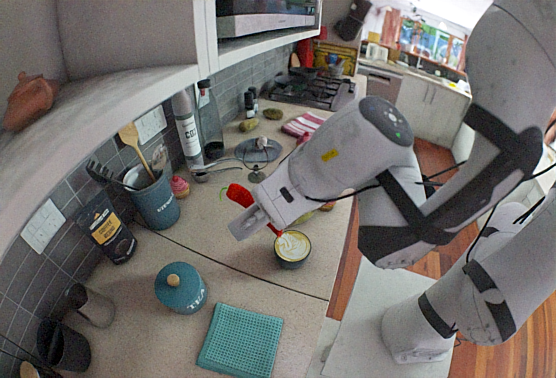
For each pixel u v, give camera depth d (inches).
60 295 13.09
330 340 43.60
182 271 16.91
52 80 5.81
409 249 8.31
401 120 8.21
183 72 7.01
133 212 23.36
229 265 20.44
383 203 9.52
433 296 11.88
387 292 19.97
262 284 19.22
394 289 20.15
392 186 9.15
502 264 5.99
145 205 19.52
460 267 11.06
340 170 9.13
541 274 4.10
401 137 7.64
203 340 15.12
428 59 96.70
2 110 5.35
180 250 21.12
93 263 17.90
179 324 15.82
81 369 9.54
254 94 39.79
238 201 18.22
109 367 11.33
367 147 7.92
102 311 13.56
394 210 8.99
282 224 10.86
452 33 212.29
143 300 16.82
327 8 55.59
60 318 12.56
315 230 23.68
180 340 14.81
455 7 145.20
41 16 5.00
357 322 17.94
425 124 103.33
